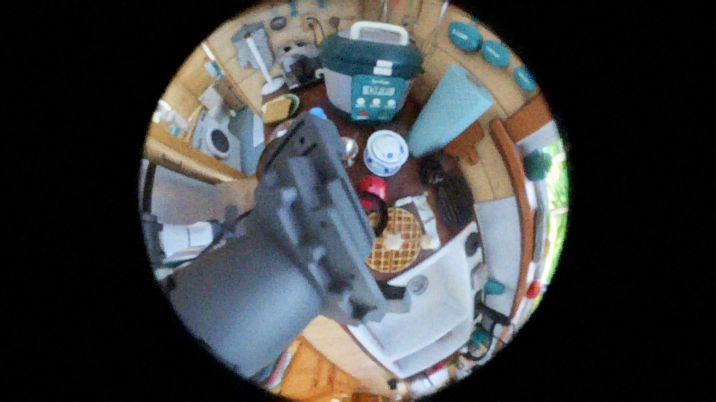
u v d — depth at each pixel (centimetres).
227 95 102.9
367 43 13.5
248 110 148.9
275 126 38.7
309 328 98.0
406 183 35.9
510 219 19.7
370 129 38.8
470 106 13.2
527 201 11.5
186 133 41.2
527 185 11.5
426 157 36.0
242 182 38.1
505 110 11.9
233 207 35.4
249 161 131.9
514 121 10.4
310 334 95.7
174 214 26.1
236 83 33.7
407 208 34.7
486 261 31.0
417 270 30.6
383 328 42.0
